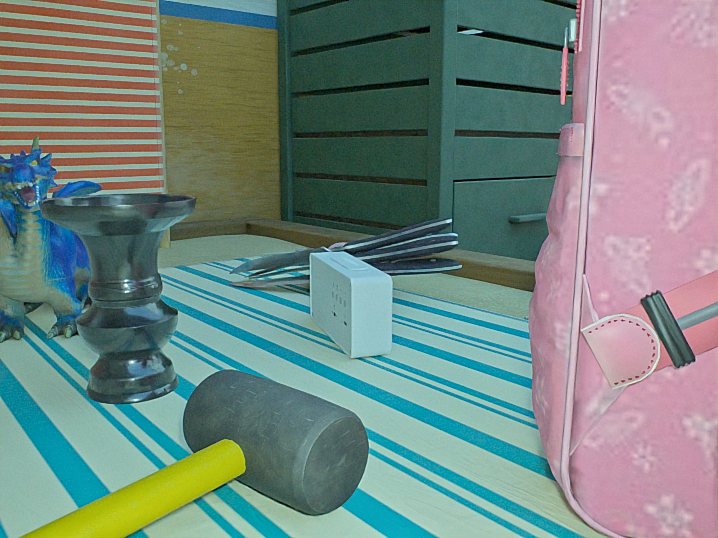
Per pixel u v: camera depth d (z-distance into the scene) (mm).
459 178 1187
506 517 326
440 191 1142
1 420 438
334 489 323
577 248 299
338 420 319
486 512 331
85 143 1080
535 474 370
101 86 1083
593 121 283
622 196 278
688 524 286
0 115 987
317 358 574
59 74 1034
